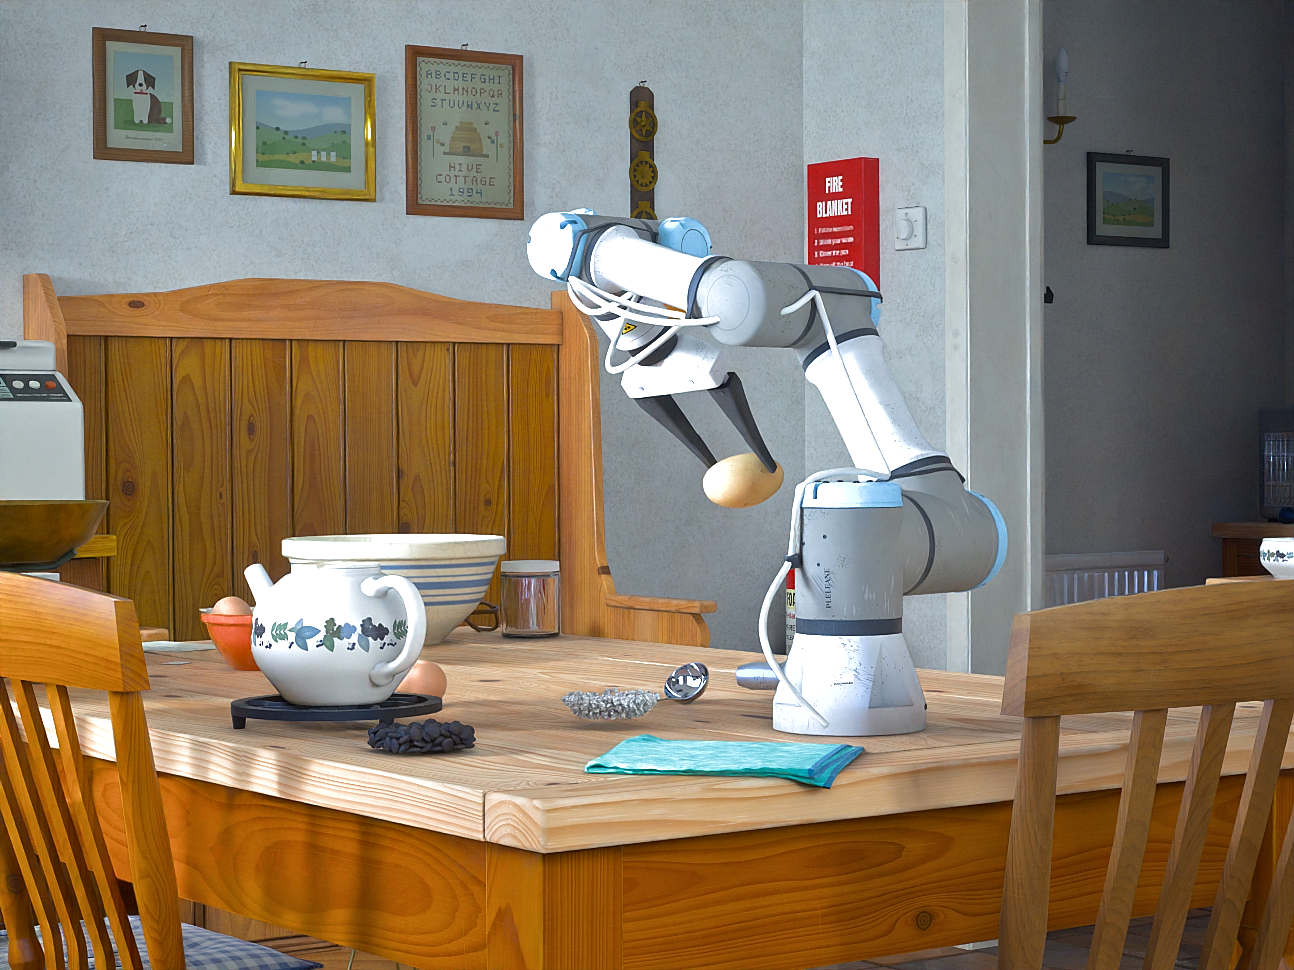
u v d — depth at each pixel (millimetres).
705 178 5531
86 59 4734
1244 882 1997
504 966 1928
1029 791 1849
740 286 2333
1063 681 1832
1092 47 6173
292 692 2273
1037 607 5379
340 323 4983
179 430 4811
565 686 2676
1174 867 1941
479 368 5178
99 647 2069
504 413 5214
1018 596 5362
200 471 4836
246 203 4920
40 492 4240
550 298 5312
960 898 2155
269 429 4916
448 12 5167
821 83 5630
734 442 5584
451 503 5145
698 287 2370
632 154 5416
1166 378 6324
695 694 2485
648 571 5458
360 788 2023
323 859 2191
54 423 4256
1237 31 6456
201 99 4864
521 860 1908
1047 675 1827
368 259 5071
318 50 5003
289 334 4921
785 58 5650
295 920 2231
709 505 5547
